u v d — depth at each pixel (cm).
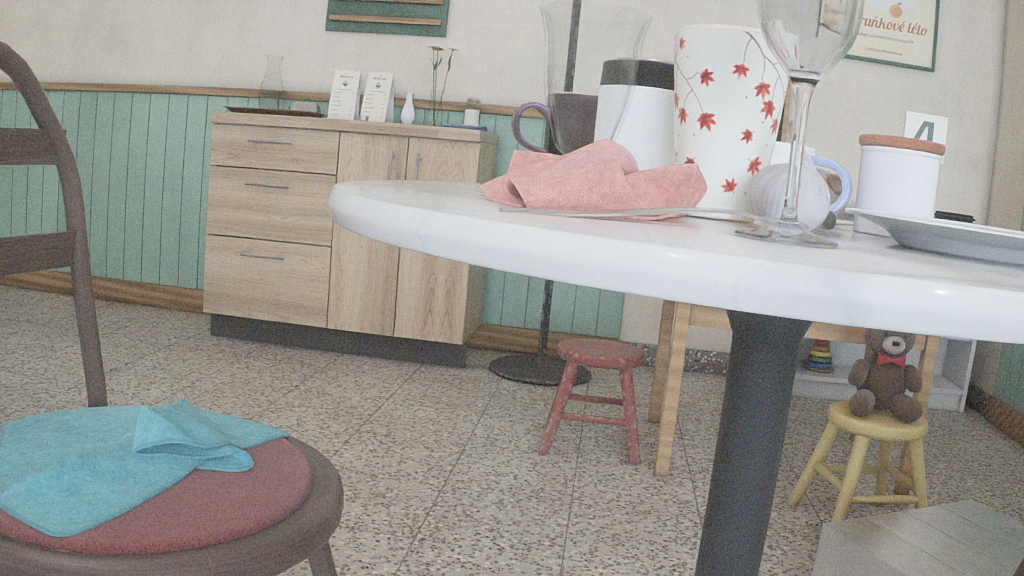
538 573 158.8
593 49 325.8
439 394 273.4
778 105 59.3
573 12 294.1
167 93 340.8
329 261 301.1
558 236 36.6
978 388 311.8
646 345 340.3
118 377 248.5
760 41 56.9
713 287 33.7
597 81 327.5
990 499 213.7
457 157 291.9
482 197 58.7
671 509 196.4
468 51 329.9
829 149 323.3
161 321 329.7
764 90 57.9
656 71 68.9
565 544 173.2
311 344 313.6
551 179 49.7
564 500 196.5
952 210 322.1
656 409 264.8
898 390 187.3
